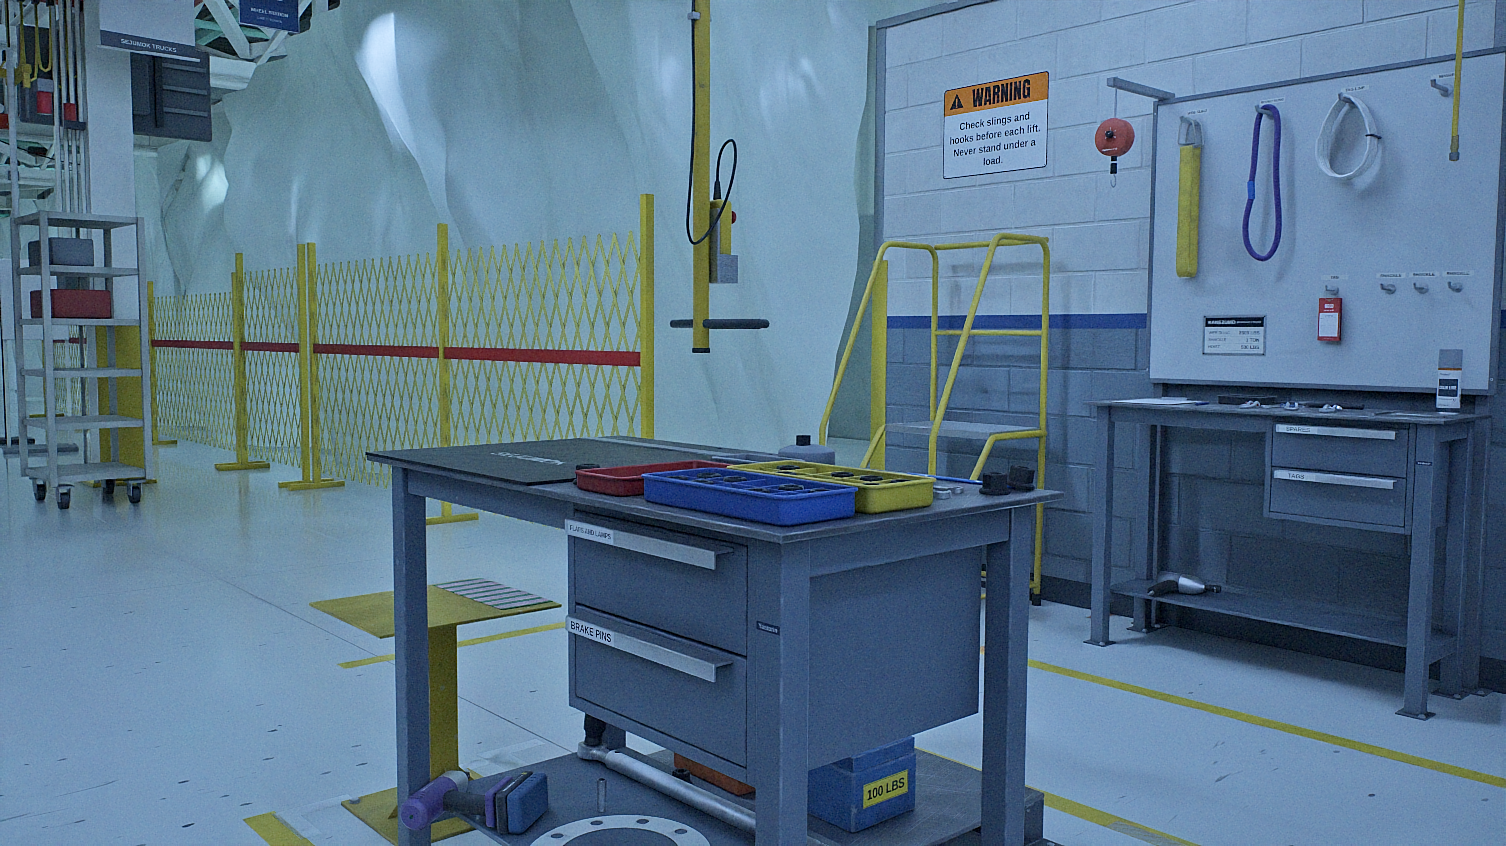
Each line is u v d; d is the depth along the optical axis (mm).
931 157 5404
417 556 2301
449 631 2762
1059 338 4933
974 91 5202
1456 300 3745
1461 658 3721
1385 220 3893
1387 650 4011
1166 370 4504
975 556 1809
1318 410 3833
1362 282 3955
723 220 3384
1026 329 5055
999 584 1804
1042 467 4913
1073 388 4893
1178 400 4323
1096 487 4304
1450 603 3709
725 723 1570
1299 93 4083
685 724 1636
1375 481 3550
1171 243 4465
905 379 5582
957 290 5325
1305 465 3738
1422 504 3481
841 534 1539
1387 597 4004
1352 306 3983
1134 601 4542
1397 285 3874
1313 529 4180
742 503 1512
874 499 1565
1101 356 4788
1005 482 1779
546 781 2290
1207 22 4389
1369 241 3933
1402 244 3857
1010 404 5140
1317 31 4095
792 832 1504
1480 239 3686
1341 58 4037
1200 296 4388
